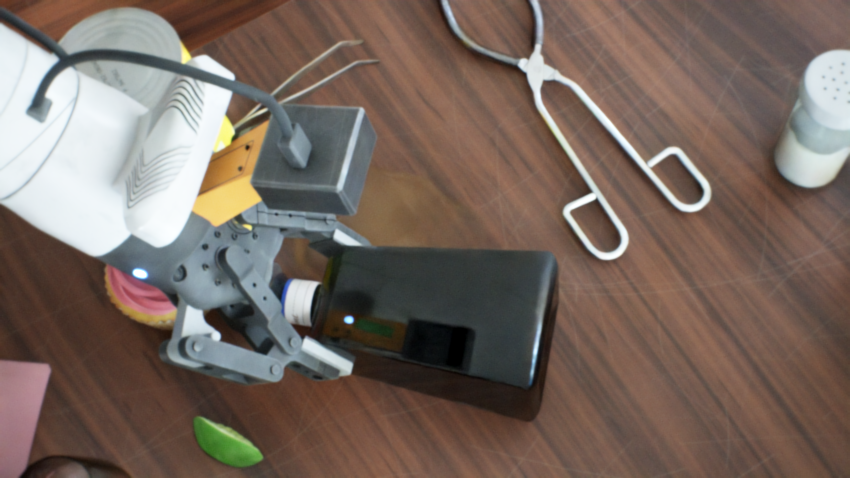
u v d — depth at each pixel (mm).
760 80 732
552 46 748
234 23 858
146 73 626
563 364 660
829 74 630
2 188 515
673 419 644
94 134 518
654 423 644
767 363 656
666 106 727
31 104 501
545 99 732
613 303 674
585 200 696
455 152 719
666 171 708
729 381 652
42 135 505
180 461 645
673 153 708
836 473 629
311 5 768
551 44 749
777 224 691
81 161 516
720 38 746
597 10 758
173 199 497
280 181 486
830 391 647
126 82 625
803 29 747
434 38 754
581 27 753
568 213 692
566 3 762
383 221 700
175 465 644
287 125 466
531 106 730
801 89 634
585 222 696
